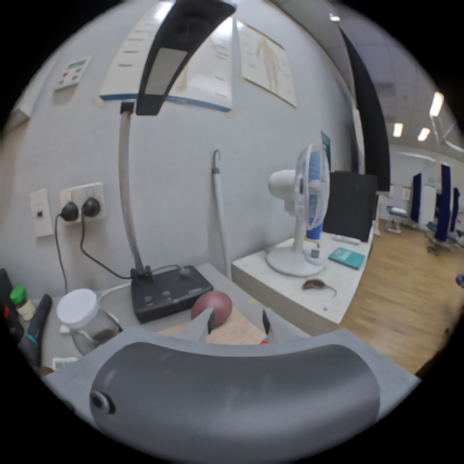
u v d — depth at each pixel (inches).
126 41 4.84
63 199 7.32
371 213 21.65
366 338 25.97
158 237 14.90
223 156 17.52
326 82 35.08
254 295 17.43
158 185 13.86
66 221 7.19
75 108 5.92
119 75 7.34
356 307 41.30
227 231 20.21
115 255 12.28
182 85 11.97
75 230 9.25
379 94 51.56
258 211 22.96
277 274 17.22
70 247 8.98
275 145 22.55
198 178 16.30
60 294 7.84
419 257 55.14
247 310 10.37
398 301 32.92
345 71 48.83
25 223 4.58
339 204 27.47
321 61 32.86
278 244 26.30
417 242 79.96
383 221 176.52
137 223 13.30
